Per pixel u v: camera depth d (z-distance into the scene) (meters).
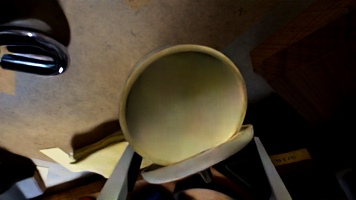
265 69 0.154
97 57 0.187
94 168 0.308
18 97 0.226
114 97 0.223
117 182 0.087
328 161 0.309
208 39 0.171
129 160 0.097
